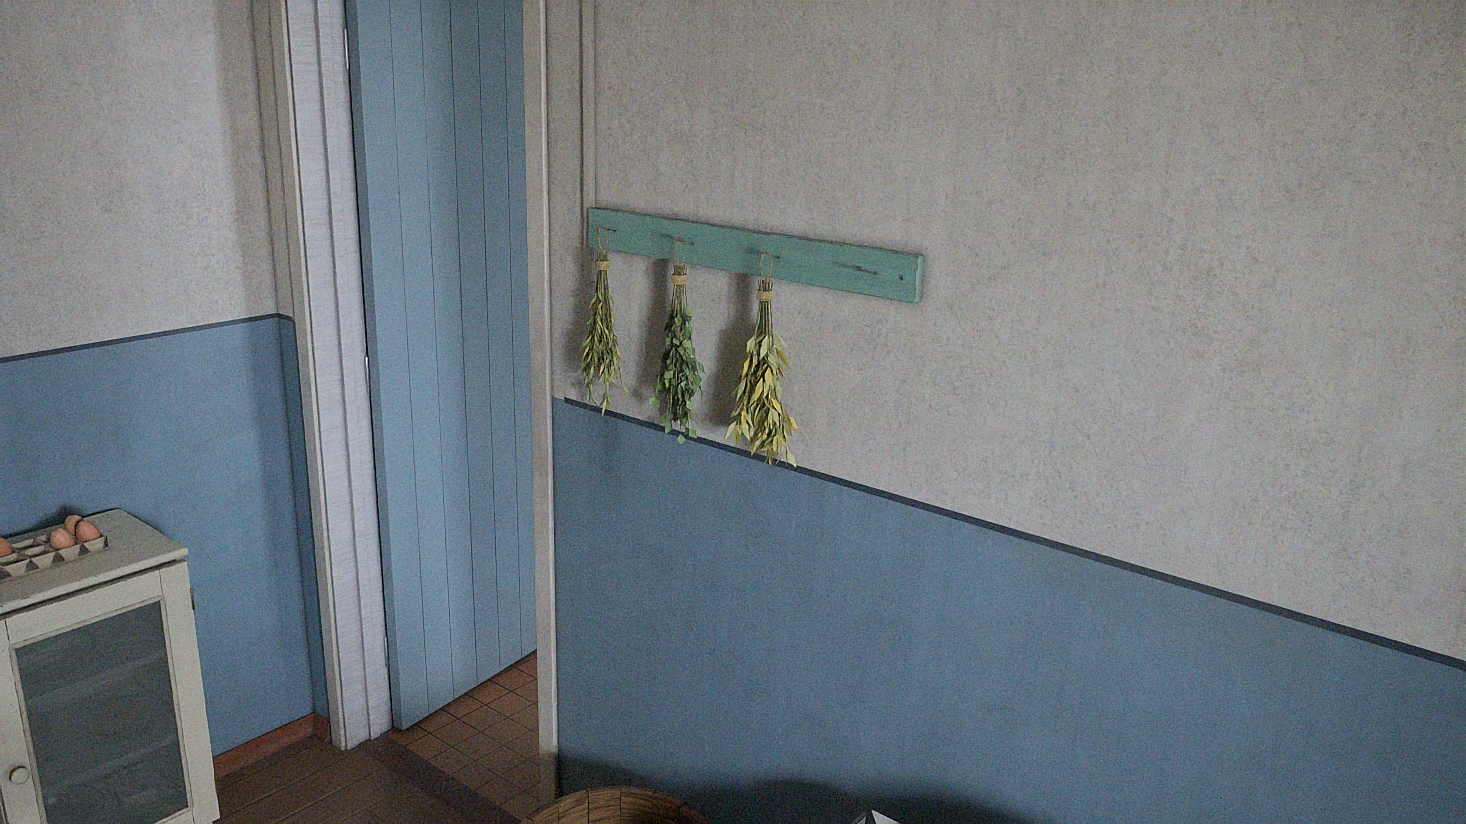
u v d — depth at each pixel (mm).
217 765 2959
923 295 1660
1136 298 1462
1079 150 1467
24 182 2326
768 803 2095
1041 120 1491
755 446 1843
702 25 1808
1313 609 1404
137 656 2406
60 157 2370
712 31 1798
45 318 2414
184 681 2447
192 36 2529
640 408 2085
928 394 1690
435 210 2931
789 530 1920
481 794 2935
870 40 1624
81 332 2478
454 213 2990
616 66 1943
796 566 1928
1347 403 1329
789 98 1733
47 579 2235
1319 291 1323
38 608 2173
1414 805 1376
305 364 2776
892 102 1624
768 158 1782
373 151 2726
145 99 2480
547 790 2513
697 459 2021
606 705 2337
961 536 1707
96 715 2315
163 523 2718
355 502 2935
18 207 2328
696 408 1996
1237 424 1415
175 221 2588
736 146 1817
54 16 2304
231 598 2903
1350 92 1258
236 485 2848
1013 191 1537
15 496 2441
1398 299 1272
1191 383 1440
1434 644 1324
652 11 1867
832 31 1661
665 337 2006
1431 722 1344
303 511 2969
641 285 2016
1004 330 1590
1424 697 1343
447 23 2848
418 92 2810
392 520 3002
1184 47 1359
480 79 2981
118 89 2431
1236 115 1339
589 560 2271
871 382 1750
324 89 2623
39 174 2345
